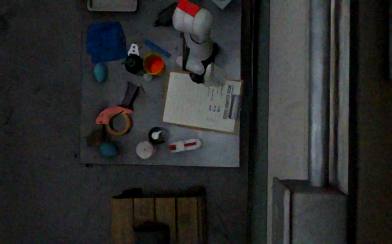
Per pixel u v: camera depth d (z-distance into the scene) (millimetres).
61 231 2519
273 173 1104
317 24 436
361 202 341
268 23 1335
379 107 341
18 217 2544
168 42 1856
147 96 1859
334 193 391
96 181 2506
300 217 389
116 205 2105
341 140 424
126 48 1870
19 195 2545
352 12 361
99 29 1872
